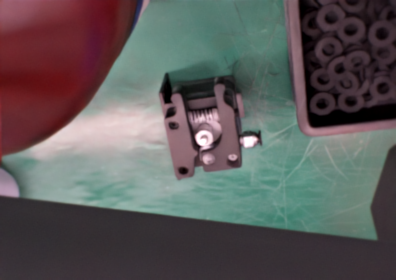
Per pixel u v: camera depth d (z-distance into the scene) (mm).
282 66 440
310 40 389
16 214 82
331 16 381
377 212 151
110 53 209
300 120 393
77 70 197
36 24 180
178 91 391
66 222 82
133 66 447
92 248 78
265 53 437
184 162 406
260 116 456
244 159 471
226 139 402
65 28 187
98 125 467
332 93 400
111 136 470
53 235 79
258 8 425
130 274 75
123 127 466
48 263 75
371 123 392
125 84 453
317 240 85
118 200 492
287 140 463
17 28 176
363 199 479
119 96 457
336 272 80
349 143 461
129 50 442
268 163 471
